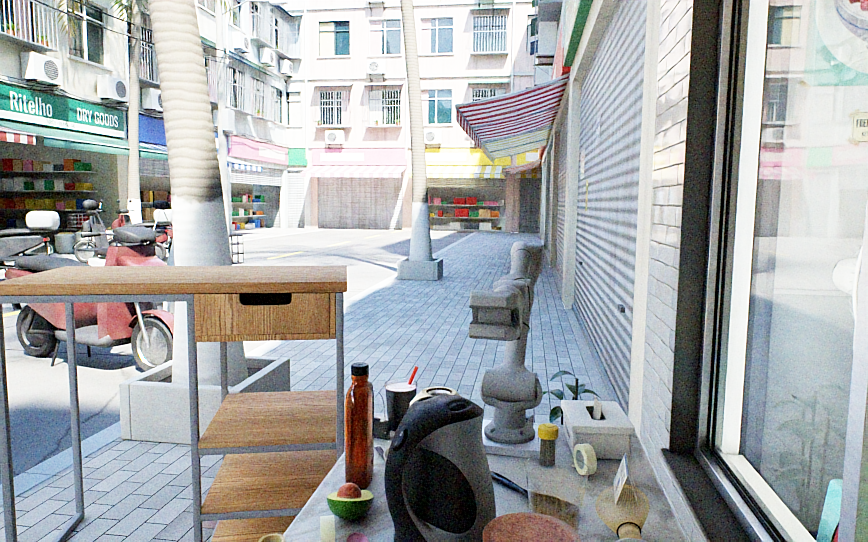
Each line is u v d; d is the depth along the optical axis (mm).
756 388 1936
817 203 2036
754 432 1951
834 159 2015
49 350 4721
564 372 2103
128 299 1847
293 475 2189
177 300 1868
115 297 1841
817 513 2136
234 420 2117
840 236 2036
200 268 2255
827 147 2014
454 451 807
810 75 1998
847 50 1974
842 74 1984
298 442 1971
